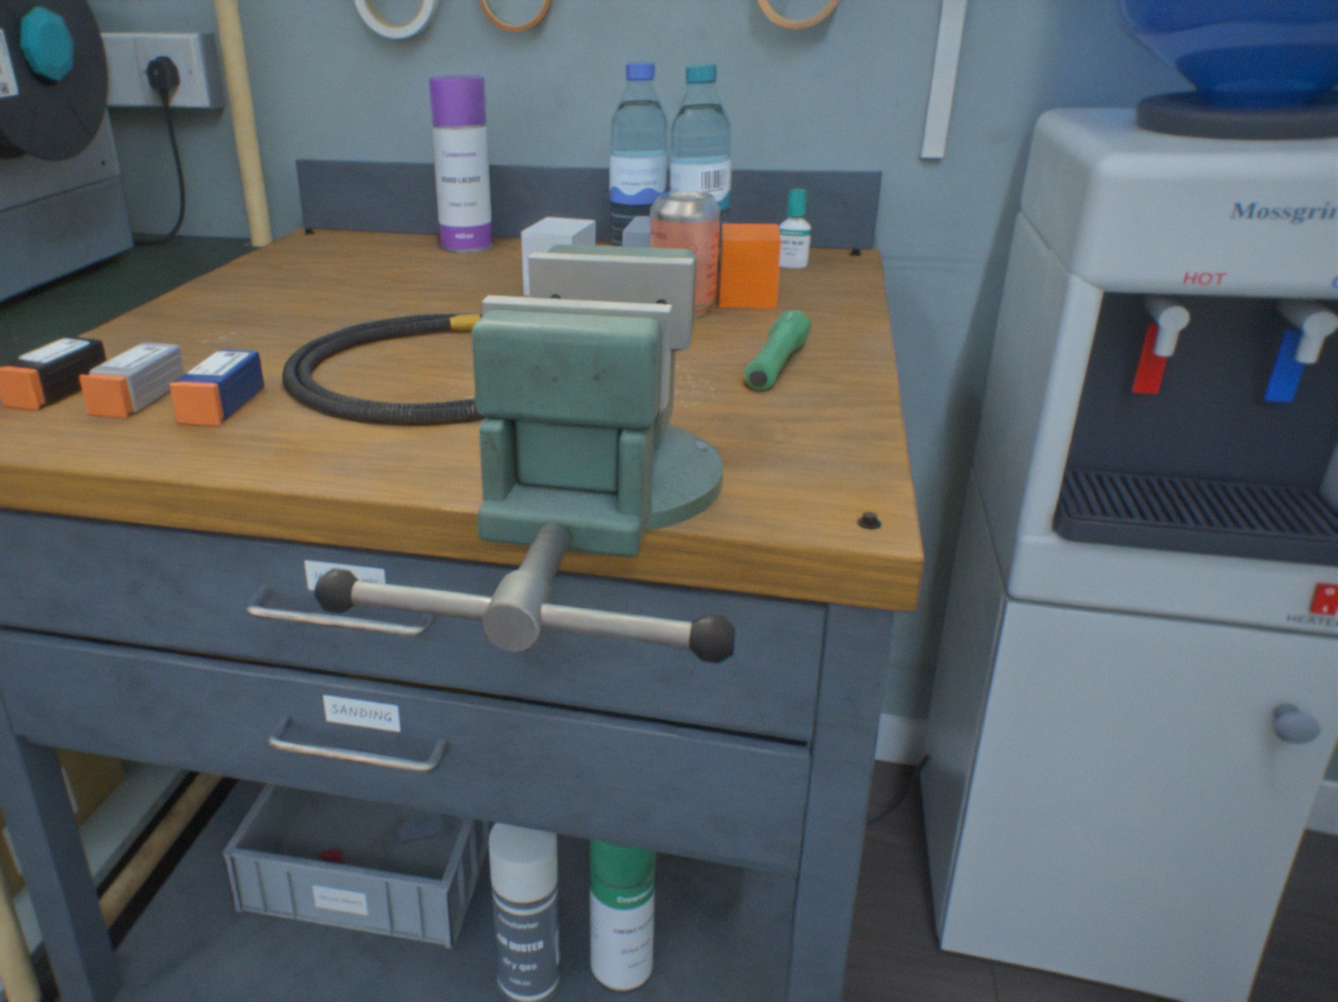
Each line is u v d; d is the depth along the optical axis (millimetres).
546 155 1329
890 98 1205
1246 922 1143
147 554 768
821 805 713
